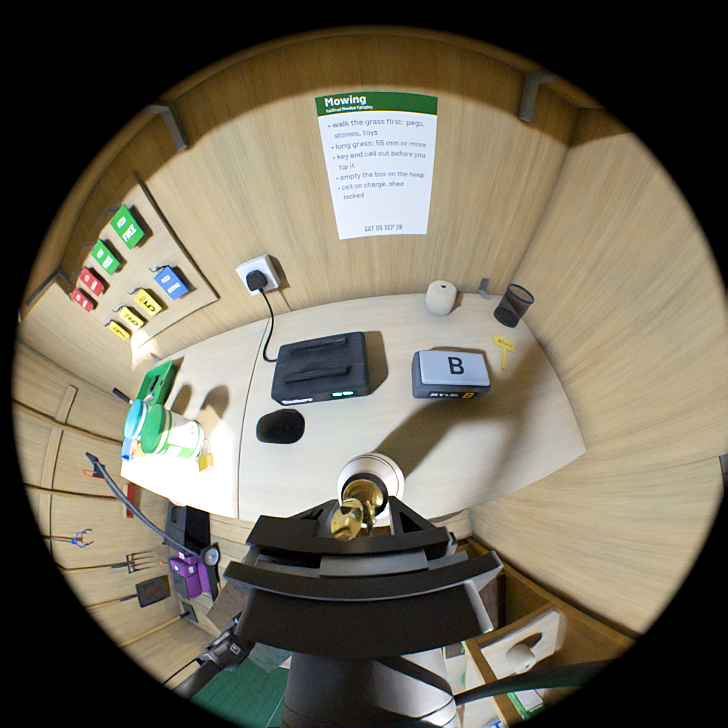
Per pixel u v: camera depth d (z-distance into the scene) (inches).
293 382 11.31
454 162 6.25
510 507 20.27
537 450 9.88
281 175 6.35
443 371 10.15
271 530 2.10
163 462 10.40
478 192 8.19
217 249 9.69
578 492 9.37
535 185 5.96
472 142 4.45
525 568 13.28
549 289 11.61
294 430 11.45
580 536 7.42
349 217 10.55
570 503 10.01
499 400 11.96
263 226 9.57
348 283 16.88
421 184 8.19
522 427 10.82
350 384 11.04
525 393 12.03
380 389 12.97
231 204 6.89
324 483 10.20
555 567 8.68
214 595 18.80
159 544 22.09
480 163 5.86
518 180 6.17
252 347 16.02
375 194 8.96
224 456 11.00
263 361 14.99
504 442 10.51
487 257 14.17
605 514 5.68
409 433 11.41
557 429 10.31
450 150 5.41
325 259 13.93
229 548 30.13
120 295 6.63
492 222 10.51
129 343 12.30
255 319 18.58
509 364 13.37
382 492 4.15
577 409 10.70
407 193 8.93
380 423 11.84
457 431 11.22
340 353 12.13
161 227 4.96
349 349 12.24
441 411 11.94
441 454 10.63
